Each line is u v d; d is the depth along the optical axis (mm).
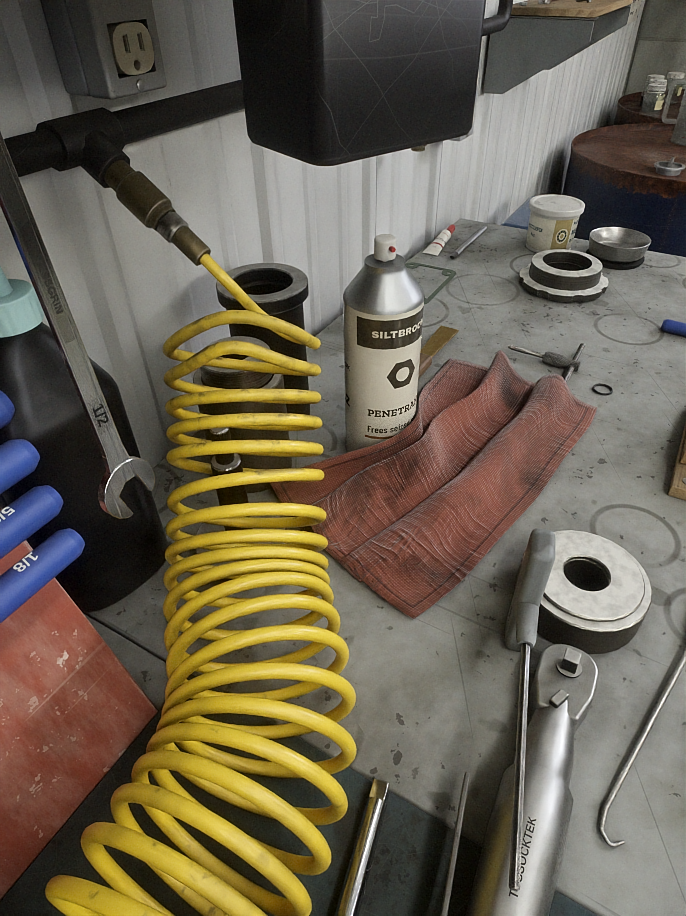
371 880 317
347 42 178
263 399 366
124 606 454
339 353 732
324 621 442
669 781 355
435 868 320
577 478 556
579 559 446
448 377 683
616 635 405
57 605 336
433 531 487
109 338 511
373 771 361
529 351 710
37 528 238
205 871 232
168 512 529
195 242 390
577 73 1561
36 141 358
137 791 259
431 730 380
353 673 410
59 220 440
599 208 1458
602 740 374
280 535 355
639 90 2211
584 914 304
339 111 188
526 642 364
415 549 476
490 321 789
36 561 238
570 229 929
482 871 294
